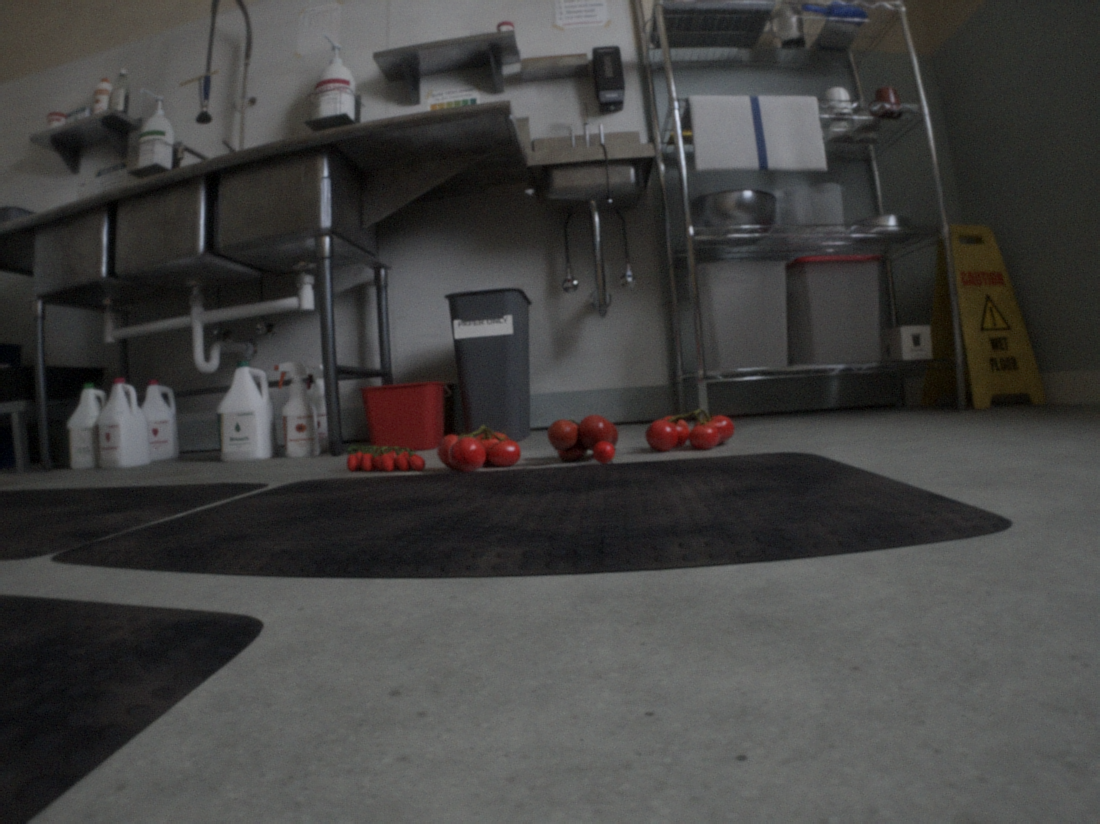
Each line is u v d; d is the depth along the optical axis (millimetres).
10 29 2289
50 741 177
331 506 720
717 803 161
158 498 860
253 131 2203
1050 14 1368
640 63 2072
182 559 480
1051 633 223
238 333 2248
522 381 1755
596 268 1917
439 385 1697
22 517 695
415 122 1498
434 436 1654
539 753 201
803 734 192
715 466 841
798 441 1173
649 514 557
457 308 1673
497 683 261
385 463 1156
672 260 2067
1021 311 1721
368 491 834
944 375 1917
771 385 2101
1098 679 181
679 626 312
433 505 689
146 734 201
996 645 225
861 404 2076
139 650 265
